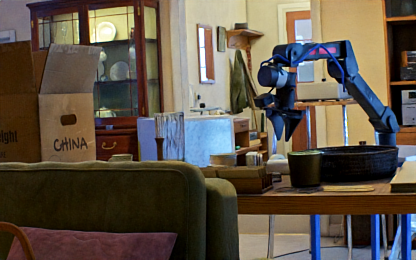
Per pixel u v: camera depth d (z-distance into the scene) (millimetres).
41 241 1447
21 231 1175
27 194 1572
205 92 8137
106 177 1525
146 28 5170
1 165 1647
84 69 2174
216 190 1521
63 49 2035
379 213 1612
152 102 5184
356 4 4644
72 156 2135
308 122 4220
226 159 2177
